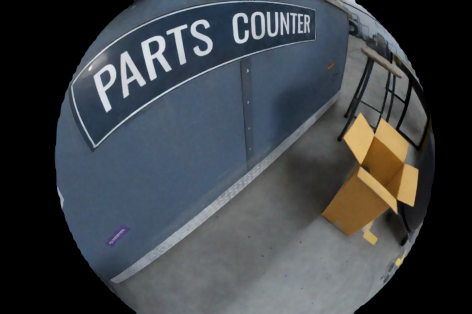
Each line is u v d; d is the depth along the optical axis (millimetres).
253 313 488
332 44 740
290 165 963
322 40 644
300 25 475
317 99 987
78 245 199
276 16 384
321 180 892
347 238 674
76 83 126
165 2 173
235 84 468
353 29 5400
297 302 505
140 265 576
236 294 563
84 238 257
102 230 339
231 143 615
